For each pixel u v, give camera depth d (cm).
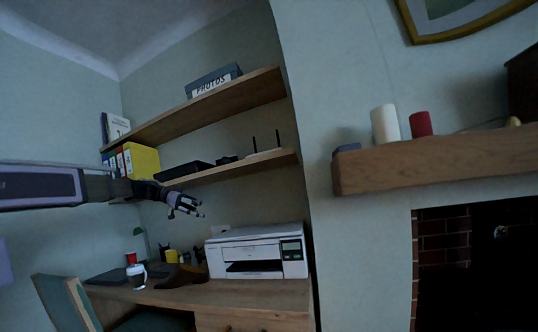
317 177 64.7
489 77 37.4
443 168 37.4
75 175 44.5
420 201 53.0
